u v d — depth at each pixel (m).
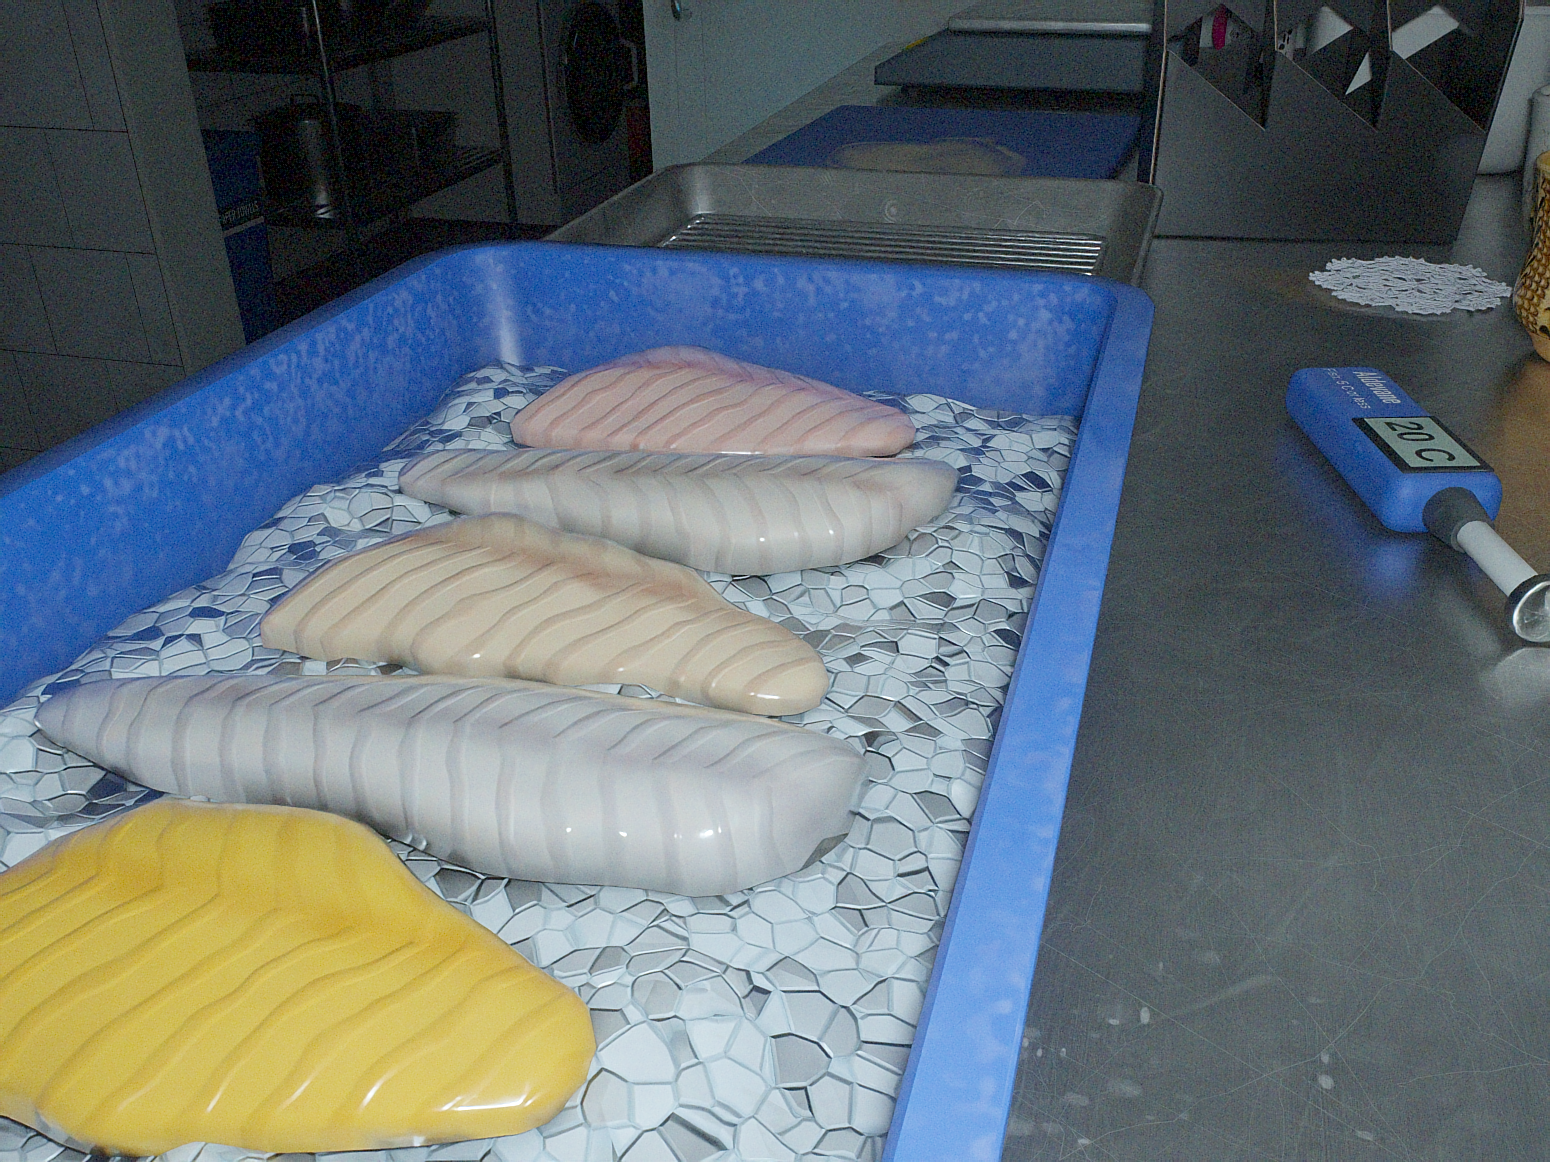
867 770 0.345
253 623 0.434
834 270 0.599
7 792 0.361
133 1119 0.255
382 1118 0.256
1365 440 0.551
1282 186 0.884
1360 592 0.491
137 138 2.291
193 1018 0.268
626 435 0.536
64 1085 0.259
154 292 2.426
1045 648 0.319
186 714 0.364
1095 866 0.365
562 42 4.390
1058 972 0.332
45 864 0.302
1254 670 0.447
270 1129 0.255
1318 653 0.456
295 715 0.356
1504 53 0.834
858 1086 0.277
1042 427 0.569
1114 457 0.414
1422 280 0.817
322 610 0.413
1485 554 0.482
